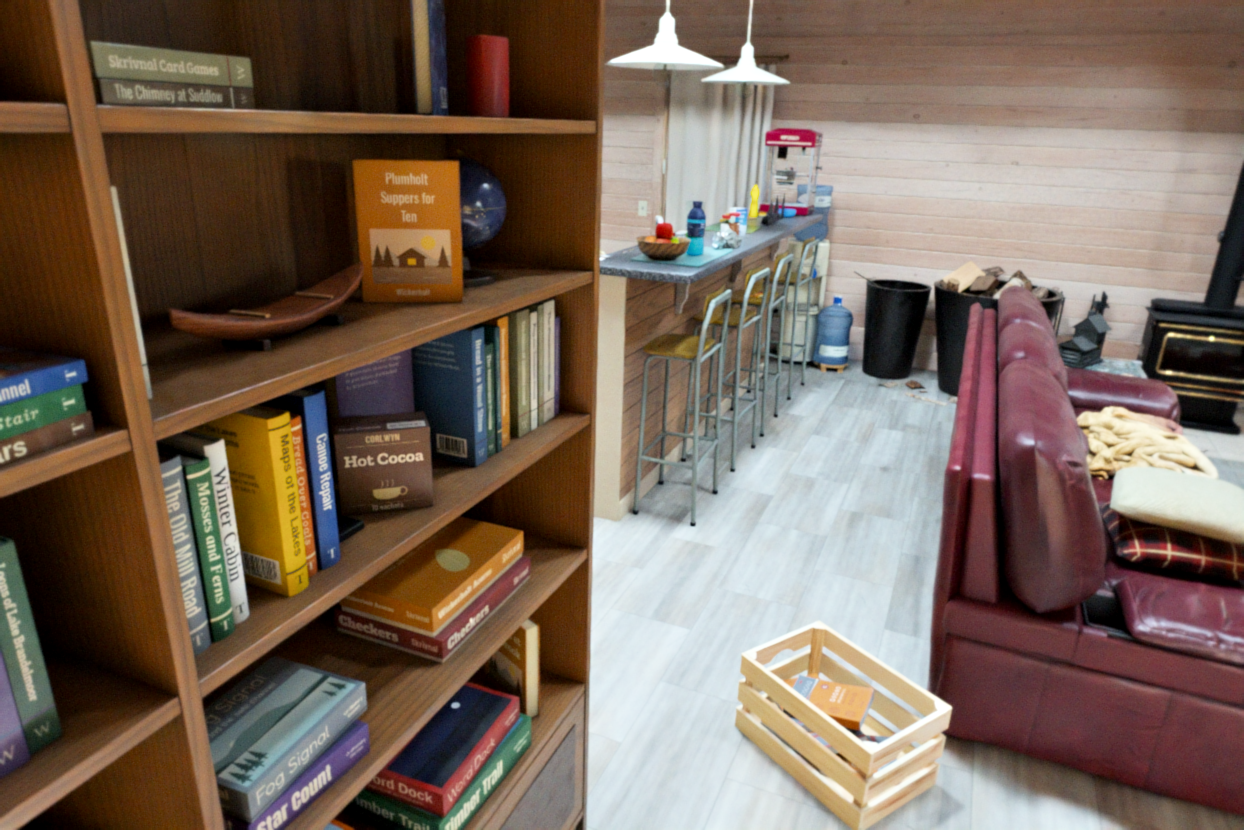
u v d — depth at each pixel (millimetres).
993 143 5427
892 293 5524
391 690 1277
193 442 860
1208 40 4827
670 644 2757
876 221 5865
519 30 1432
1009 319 3367
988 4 4988
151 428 724
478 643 1398
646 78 6204
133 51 714
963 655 2232
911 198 5727
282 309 1013
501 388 1395
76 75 616
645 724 2387
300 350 953
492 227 1324
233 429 923
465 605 1414
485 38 1273
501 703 1586
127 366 693
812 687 2305
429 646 1340
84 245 656
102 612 812
